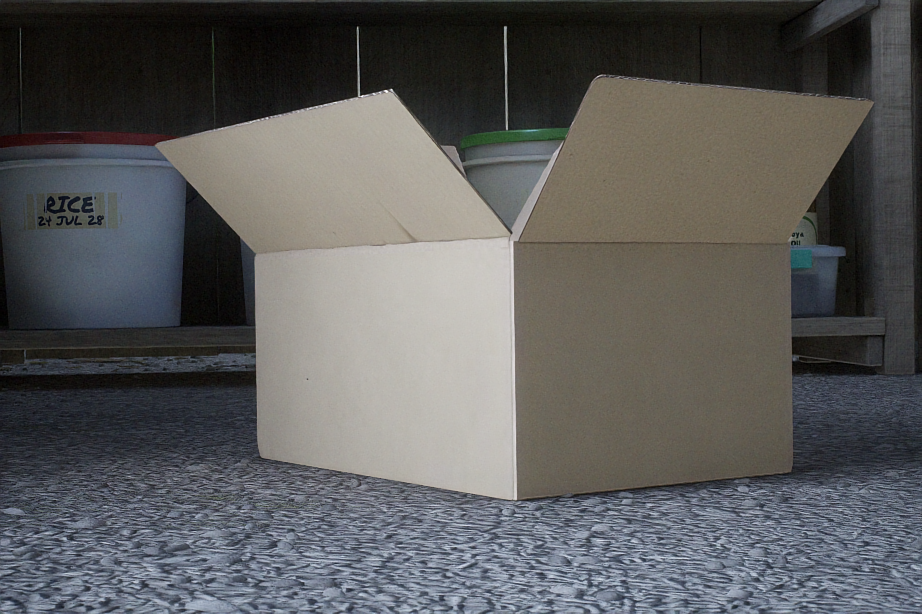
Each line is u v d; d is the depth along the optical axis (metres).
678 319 1.079
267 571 0.767
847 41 2.835
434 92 2.785
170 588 0.726
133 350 2.751
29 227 2.321
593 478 1.041
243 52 2.760
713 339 1.096
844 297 2.839
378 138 1.015
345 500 1.026
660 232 1.064
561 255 1.027
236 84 2.760
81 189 2.301
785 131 1.047
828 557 0.784
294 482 1.128
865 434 1.428
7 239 2.360
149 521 0.943
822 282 2.784
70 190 2.300
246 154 1.159
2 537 0.889
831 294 2.837
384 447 1.139
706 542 0.835
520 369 1.009
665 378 1.073
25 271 2.332
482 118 2.791
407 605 0.679
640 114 0.977
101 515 0.972
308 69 2.768
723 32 2.819
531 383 1.014
